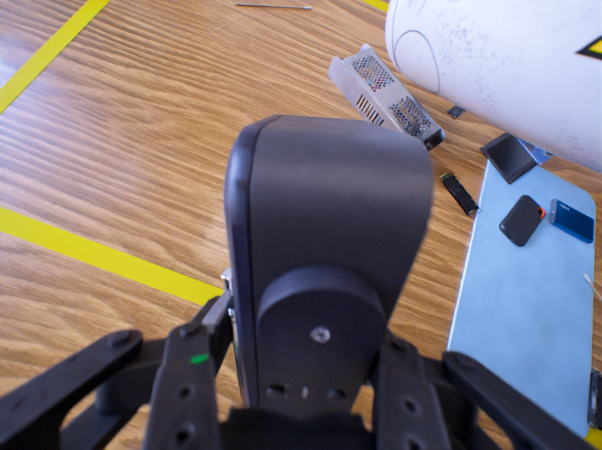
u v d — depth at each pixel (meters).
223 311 0.089
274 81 0.380
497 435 0.290
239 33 0.395
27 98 0.307
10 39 0.325
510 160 0.412
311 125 0.069
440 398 0.067
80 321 0.252
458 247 0.353
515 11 0.085
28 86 0.312
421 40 0.125
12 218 0.267
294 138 0.052
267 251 0.054
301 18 0.429
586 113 0.079
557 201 0.395
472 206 0.370
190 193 0.309
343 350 0.058
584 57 0.073
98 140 0.308
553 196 0.408
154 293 0.271
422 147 0.052
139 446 0.232
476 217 0.371
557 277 0.364
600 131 0.079
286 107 0.371
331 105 0.386
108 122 0.316
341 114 0.385
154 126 0.326
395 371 0.057
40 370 0.236
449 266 0.342
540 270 0.362
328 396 0.087
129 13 0.370
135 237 0.283
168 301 0.271
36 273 0.257
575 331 0.344
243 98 0.362
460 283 0.338
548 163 0.433
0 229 0.263
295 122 0.075
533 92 0.089
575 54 0.075
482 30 0.096
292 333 0.055
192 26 0.383
